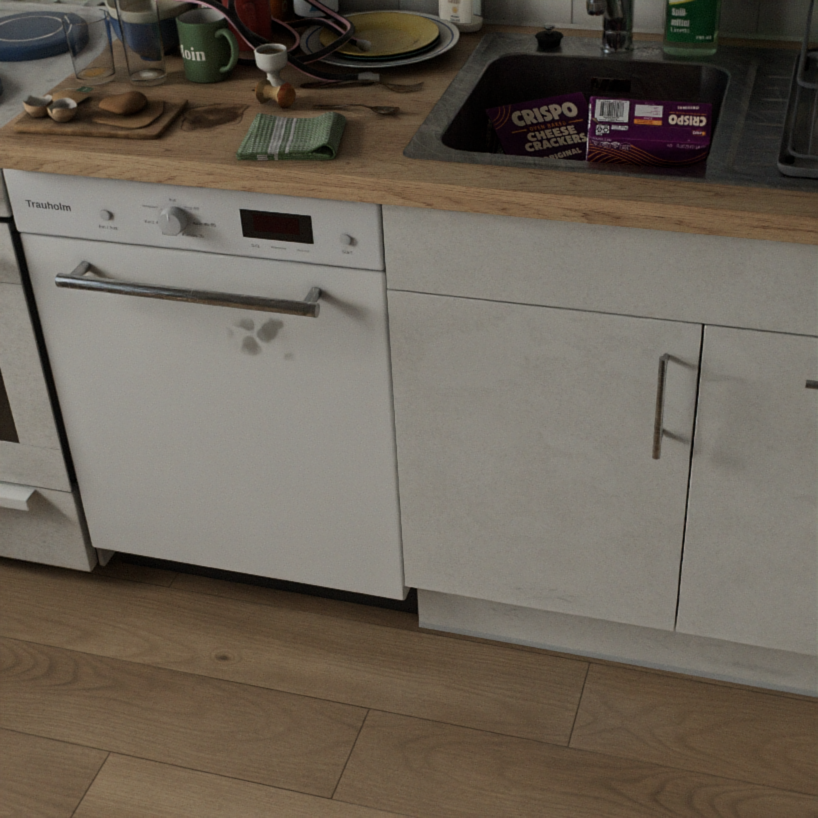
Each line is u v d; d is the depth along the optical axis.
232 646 2.400
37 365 2.237
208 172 1.900
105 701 2.306
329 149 1.893
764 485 1.959
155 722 2.263
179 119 2.024
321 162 1.878
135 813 2.111
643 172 1.798
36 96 2.152
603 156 1.852
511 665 2.333
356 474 2.183
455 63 2.160
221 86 2.125
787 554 2.016
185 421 2.226
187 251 2.032
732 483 1.973
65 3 2.500
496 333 1.944
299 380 2.108
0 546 2.532
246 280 2.028
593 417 1.978
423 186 1.815
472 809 2.088
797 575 2.033
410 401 2.058
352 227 1.917
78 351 2.206
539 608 2.223
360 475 2.182
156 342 2.148
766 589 2.065
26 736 2.250
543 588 2.195
